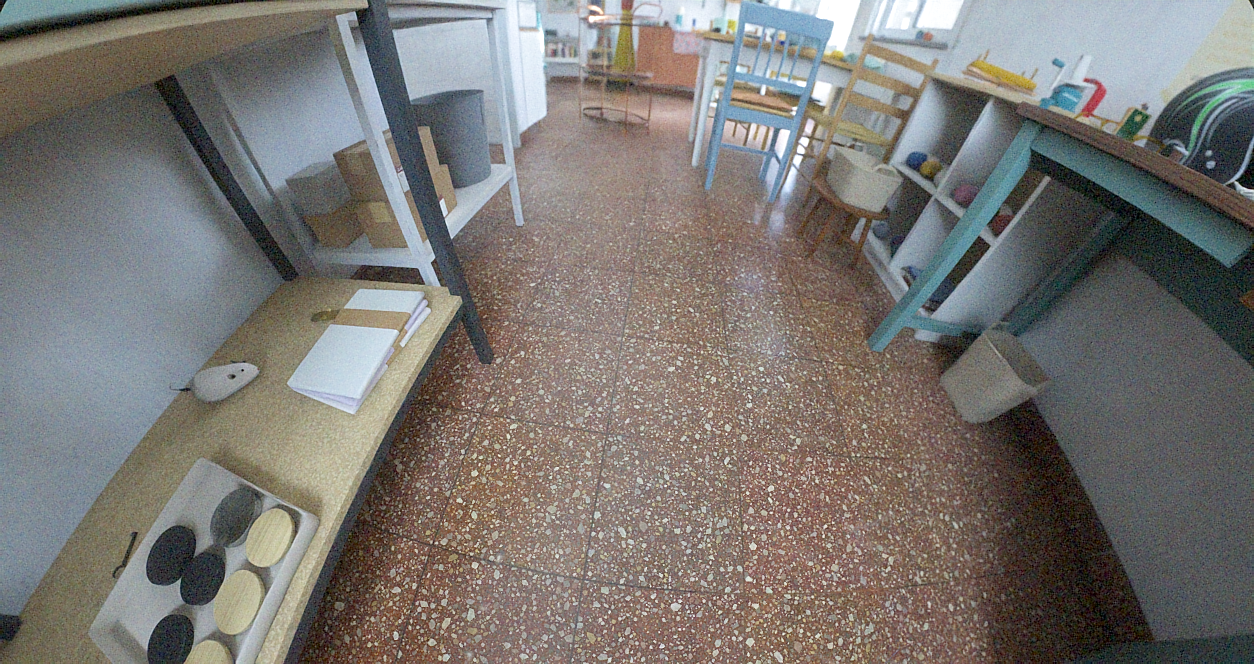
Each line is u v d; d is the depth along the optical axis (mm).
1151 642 275
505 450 676
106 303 291
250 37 232
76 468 245
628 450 698
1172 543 309
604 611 492
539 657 435
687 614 494
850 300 1113
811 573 538
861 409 797
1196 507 282
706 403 787
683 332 939
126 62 125
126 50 103
